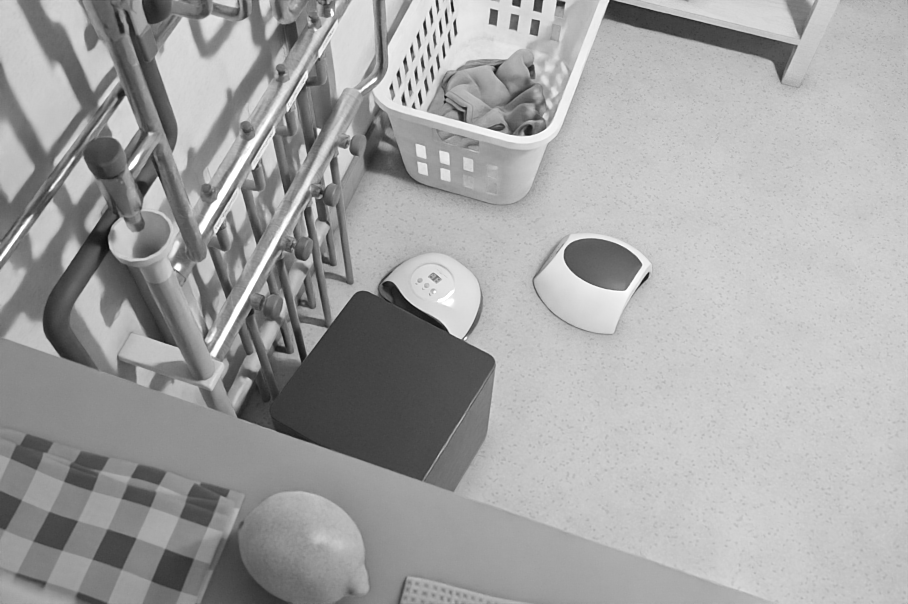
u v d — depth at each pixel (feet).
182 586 2.234
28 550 2.281
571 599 2.254
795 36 6.874
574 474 5.555
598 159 6.825
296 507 2.137
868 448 5.664
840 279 6.303
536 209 6.580
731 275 6.309
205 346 3.869
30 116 3.035
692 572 5.259
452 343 4.877
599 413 5.764
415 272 5.989
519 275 6.288
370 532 2.334
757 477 5.559
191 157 4.187
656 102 7.127
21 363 2.569
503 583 2.272
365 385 4.744
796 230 6.512
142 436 2.461
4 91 2.882
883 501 5.491
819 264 6.365
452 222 6.512
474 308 5.999
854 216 6.582
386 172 6.738
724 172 6.776
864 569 5.280
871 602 5.184
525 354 5.974
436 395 4.719
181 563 2.263
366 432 4.609
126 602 2.219
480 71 6.899
